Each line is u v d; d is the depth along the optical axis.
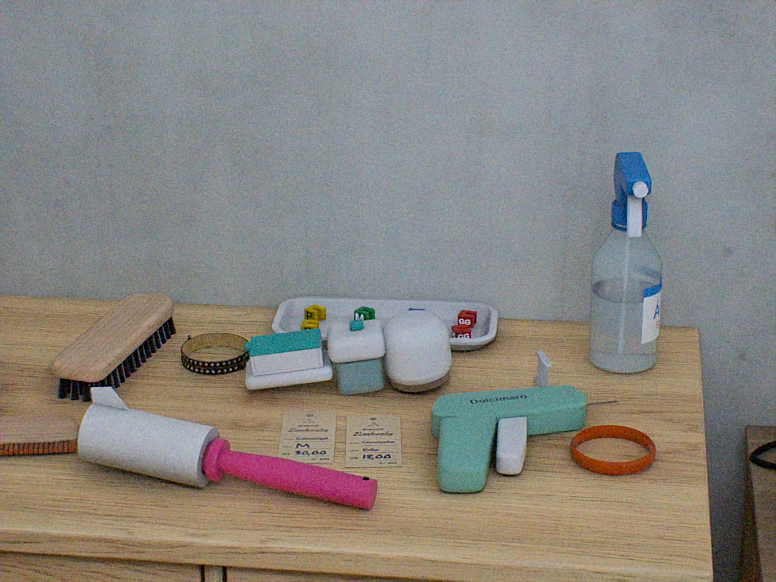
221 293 1.700
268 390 1.522
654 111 1.570
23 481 1.375
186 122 1.636
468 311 1.636
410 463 1.397
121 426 1.355
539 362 1.499
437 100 1.594
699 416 1.468
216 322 1.658
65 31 1.618
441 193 1.628
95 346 1.521
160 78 1.623
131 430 1.352
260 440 1.436
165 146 1.648
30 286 1.726
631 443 1.425
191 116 1.633
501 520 1.313
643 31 1.543
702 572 1.244
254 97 1.617
